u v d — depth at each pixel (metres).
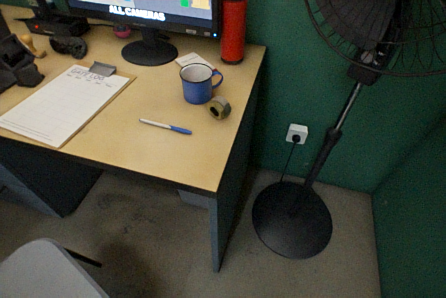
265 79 1.021
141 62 0.816
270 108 1.125
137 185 1.379
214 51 0.886
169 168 0.561
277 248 1.157
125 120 0.656
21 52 0.701
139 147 0.598
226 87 0.755
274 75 0.996
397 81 0.880
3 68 0.675
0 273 0.680
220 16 0.706
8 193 1.127
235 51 0.796
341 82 0.940
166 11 0.720
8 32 0.649
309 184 1.000
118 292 1.050
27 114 0.656
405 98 0.917
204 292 1.056
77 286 0.664
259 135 1.273
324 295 1.059
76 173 1.220
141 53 0.841
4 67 0.670
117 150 0.591
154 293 1.050
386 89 0.912
